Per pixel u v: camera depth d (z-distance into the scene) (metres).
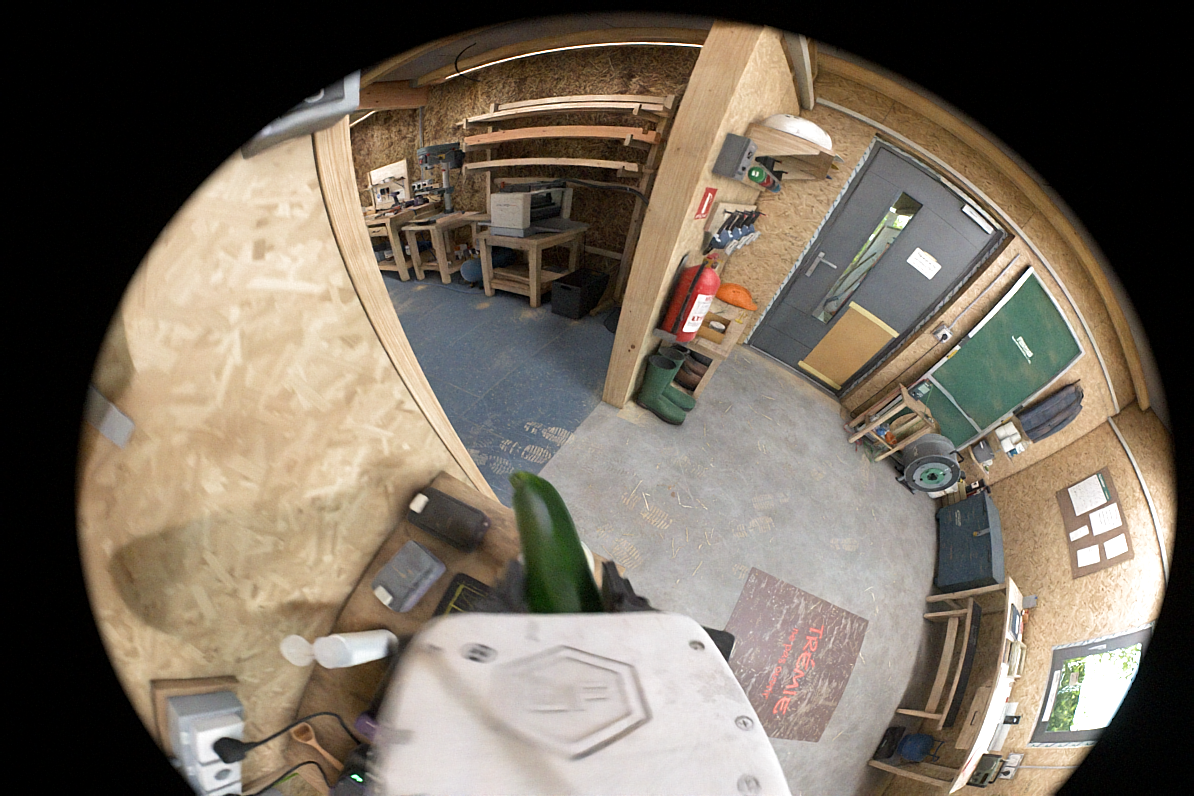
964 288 0.736
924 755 0.721
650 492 1.479
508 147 0.922
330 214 0.071
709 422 1.736
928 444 1.591
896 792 0.662
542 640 0.084
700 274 0.846
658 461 1.560
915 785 0.588
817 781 0.876
